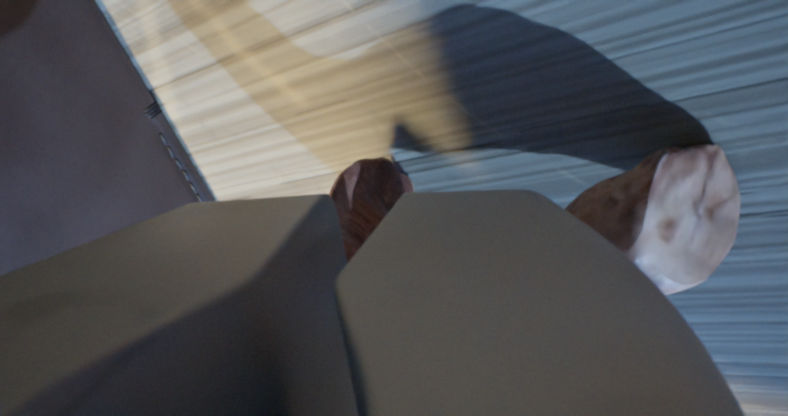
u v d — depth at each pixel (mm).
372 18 133
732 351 140
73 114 166
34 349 61
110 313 66
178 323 64
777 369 137
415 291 64
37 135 161
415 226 79
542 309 59
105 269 76
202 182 191
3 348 62
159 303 67
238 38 153
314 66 147
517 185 140
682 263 110
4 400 54
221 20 152
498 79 128
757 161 113
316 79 149
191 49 162
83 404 58
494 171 141
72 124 166
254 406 72
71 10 162
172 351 64
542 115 128
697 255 112
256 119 166
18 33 156
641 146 122
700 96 111
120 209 176
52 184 165
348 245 131
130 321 64
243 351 70
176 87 174
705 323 139
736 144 113
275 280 75
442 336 57
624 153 124
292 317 79
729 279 130
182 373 65
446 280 66
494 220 78
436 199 86
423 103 139
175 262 76
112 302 68
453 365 53
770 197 116
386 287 65
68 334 63
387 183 146
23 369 58
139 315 65
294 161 169
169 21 160
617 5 109
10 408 54
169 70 171
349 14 135
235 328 69
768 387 141
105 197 173
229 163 182
